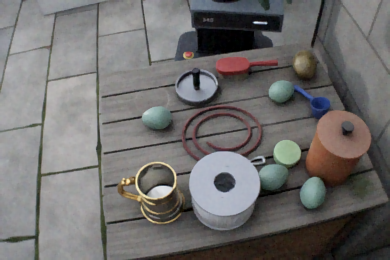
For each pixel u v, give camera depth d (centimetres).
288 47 111.6
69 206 150.8
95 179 158.2
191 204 82.5
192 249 76.5
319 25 116.3
